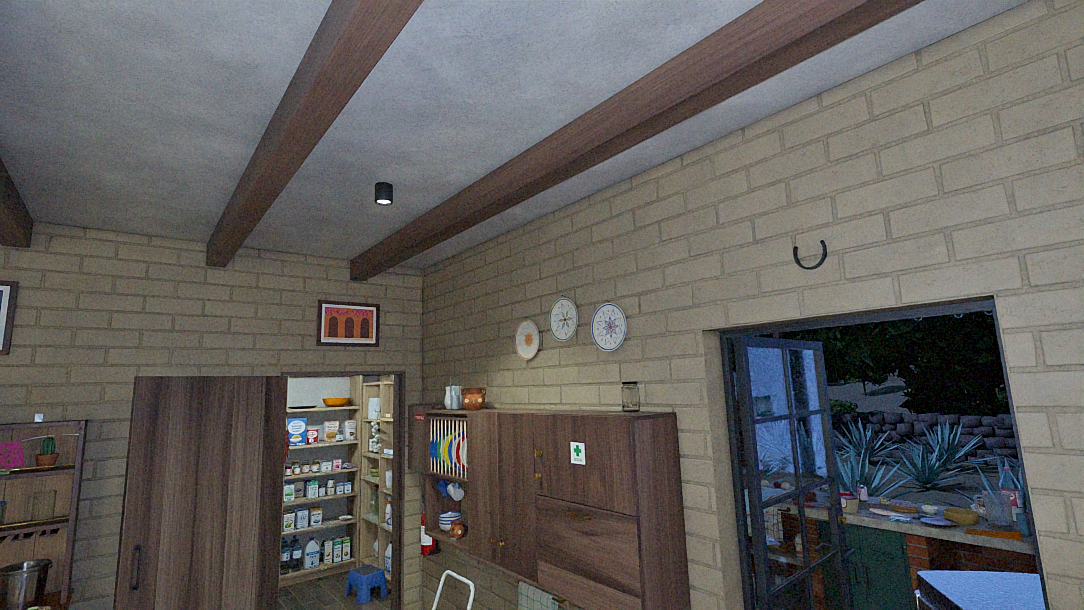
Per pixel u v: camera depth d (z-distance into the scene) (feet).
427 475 11.187
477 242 11.762
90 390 9.498
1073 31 4.416
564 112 6.290
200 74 5.295
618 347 8.265
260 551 10.532
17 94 5.522
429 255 12.746
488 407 11.112
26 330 9.083
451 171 7.875
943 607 7.050
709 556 6.735
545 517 7.851
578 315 9.061
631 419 6.697
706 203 7.173
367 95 5.778
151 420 9.267
